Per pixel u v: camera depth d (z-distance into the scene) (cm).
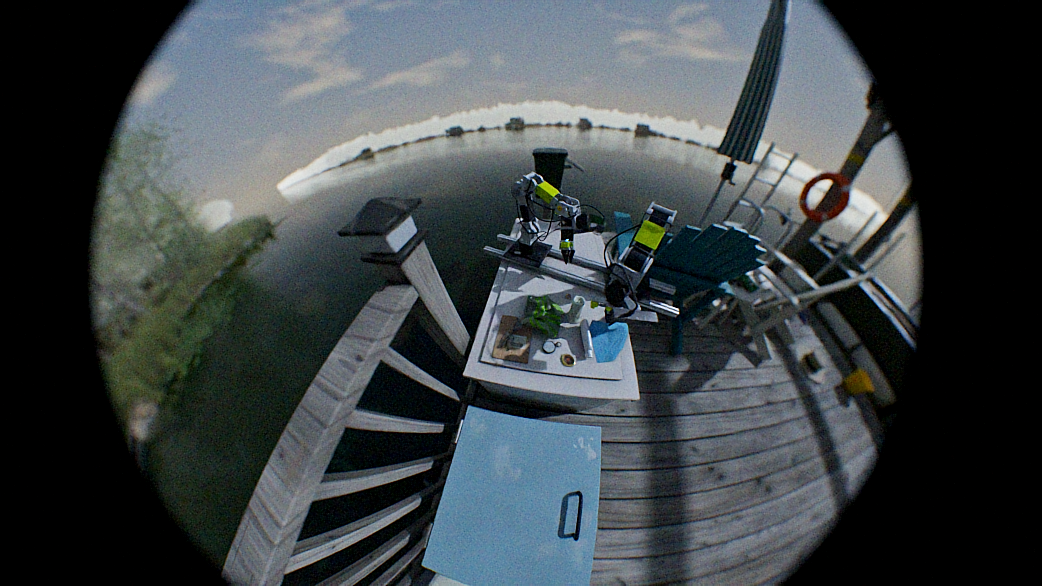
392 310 30.7
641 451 65.5
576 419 84.1
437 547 24.0
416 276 36.1
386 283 36.1
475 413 53.6
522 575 18.8
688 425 67.6
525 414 89.3
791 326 83.9
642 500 48.3
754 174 105.7
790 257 110.6
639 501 48.4
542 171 156.8
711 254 59.9
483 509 32.5
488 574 19.2
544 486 36.4
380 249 30.1
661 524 37.5
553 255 95.4
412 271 34.7
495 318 70.8
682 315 102.3
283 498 8.0
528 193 72.0
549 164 150.3
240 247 566.1
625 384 48.7
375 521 20.3
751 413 57.6
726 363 85.2
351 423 21.8
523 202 74.4
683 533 30.8
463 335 63.2
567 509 30.9
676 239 63.6
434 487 47.3
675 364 95.2
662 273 84.1
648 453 63.8
